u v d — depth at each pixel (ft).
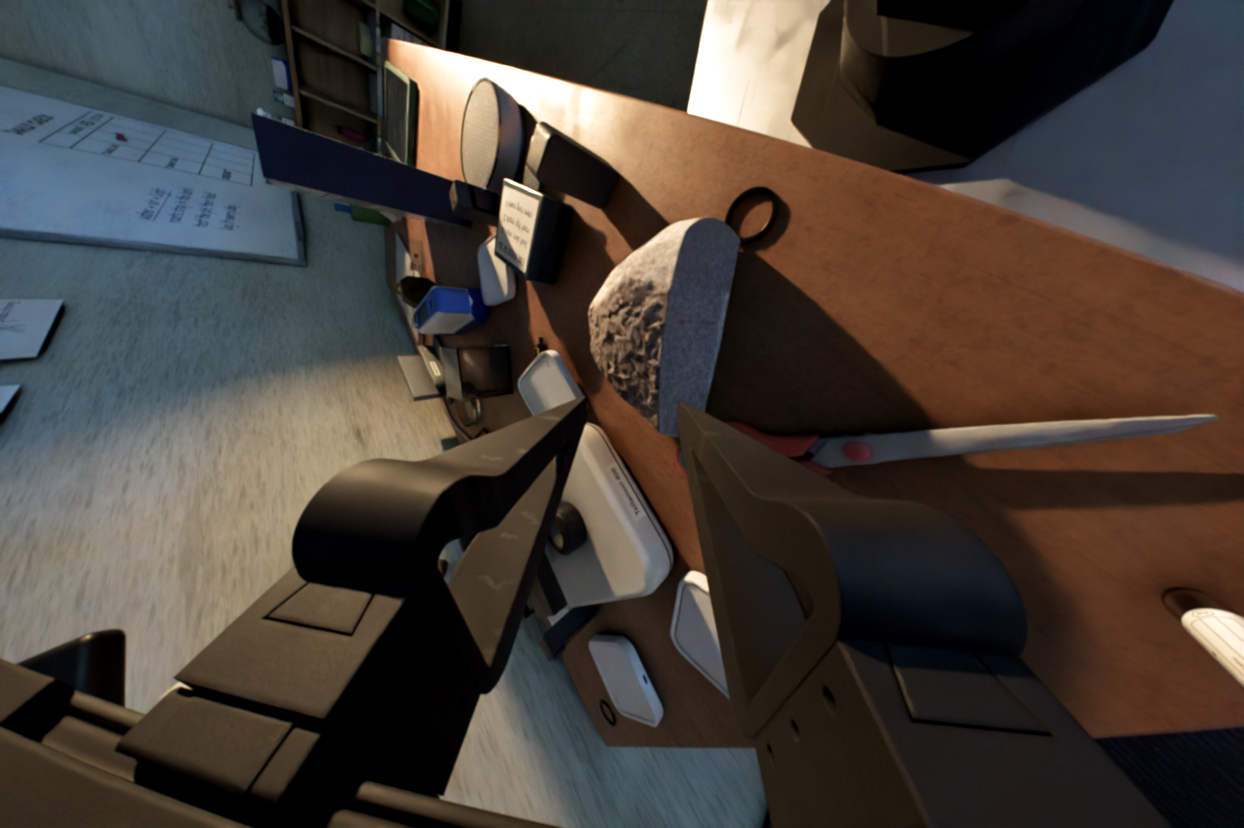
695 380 0.633
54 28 4.032
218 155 4.359
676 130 0.651
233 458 1.676
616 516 0.791
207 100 5.414
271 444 1.820
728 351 0.648
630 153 0.747
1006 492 0.396
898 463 0.474
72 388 1.560
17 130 2.835
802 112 0.882
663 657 0.959
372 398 2.392
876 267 0.456
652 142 0.698
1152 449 0.313
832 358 0.516
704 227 0.511
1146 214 0.543
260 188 4.131
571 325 1.031
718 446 0.219
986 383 0.395
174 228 2.791
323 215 4.410
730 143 0.577
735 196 0.587
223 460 1.647
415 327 2.544
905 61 0.585
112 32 4.371
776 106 0.949
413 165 2.051
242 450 1.726
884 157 0.775
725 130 0.580
